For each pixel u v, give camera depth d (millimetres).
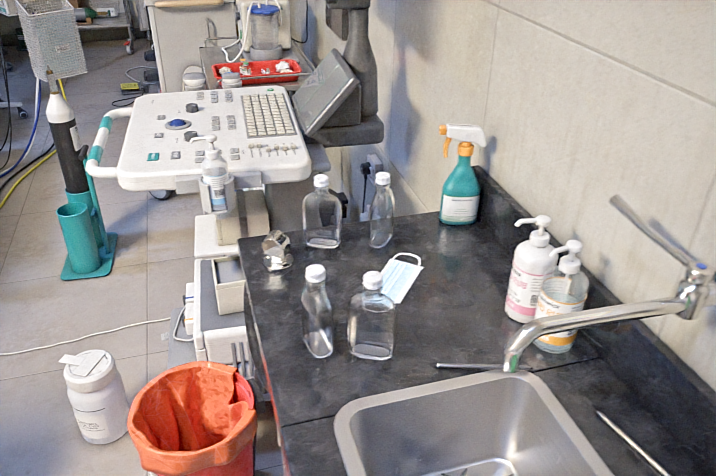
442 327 1060
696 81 766
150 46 5466
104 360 1810
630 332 921
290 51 2604
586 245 1034
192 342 2007
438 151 1595
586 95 978
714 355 799
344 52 1622
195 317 1784
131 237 2883
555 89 1057
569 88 1019
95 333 2301
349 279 1175
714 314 790
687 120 788
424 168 1709
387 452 957
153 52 4736
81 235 2521
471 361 991
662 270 869
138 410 1516
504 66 1212
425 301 1121
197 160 1407
